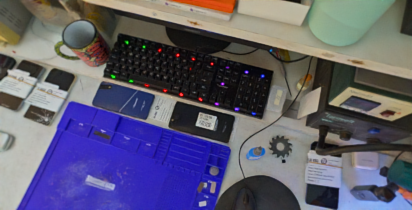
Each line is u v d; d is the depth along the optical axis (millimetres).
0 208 611
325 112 526
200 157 643
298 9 306
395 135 539
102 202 611
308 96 630
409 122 514
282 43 333
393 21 334
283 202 609
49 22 733
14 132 665
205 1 317
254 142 658
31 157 646
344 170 636
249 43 641
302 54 712
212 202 611
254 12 330
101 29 731
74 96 695
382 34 328
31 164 641
